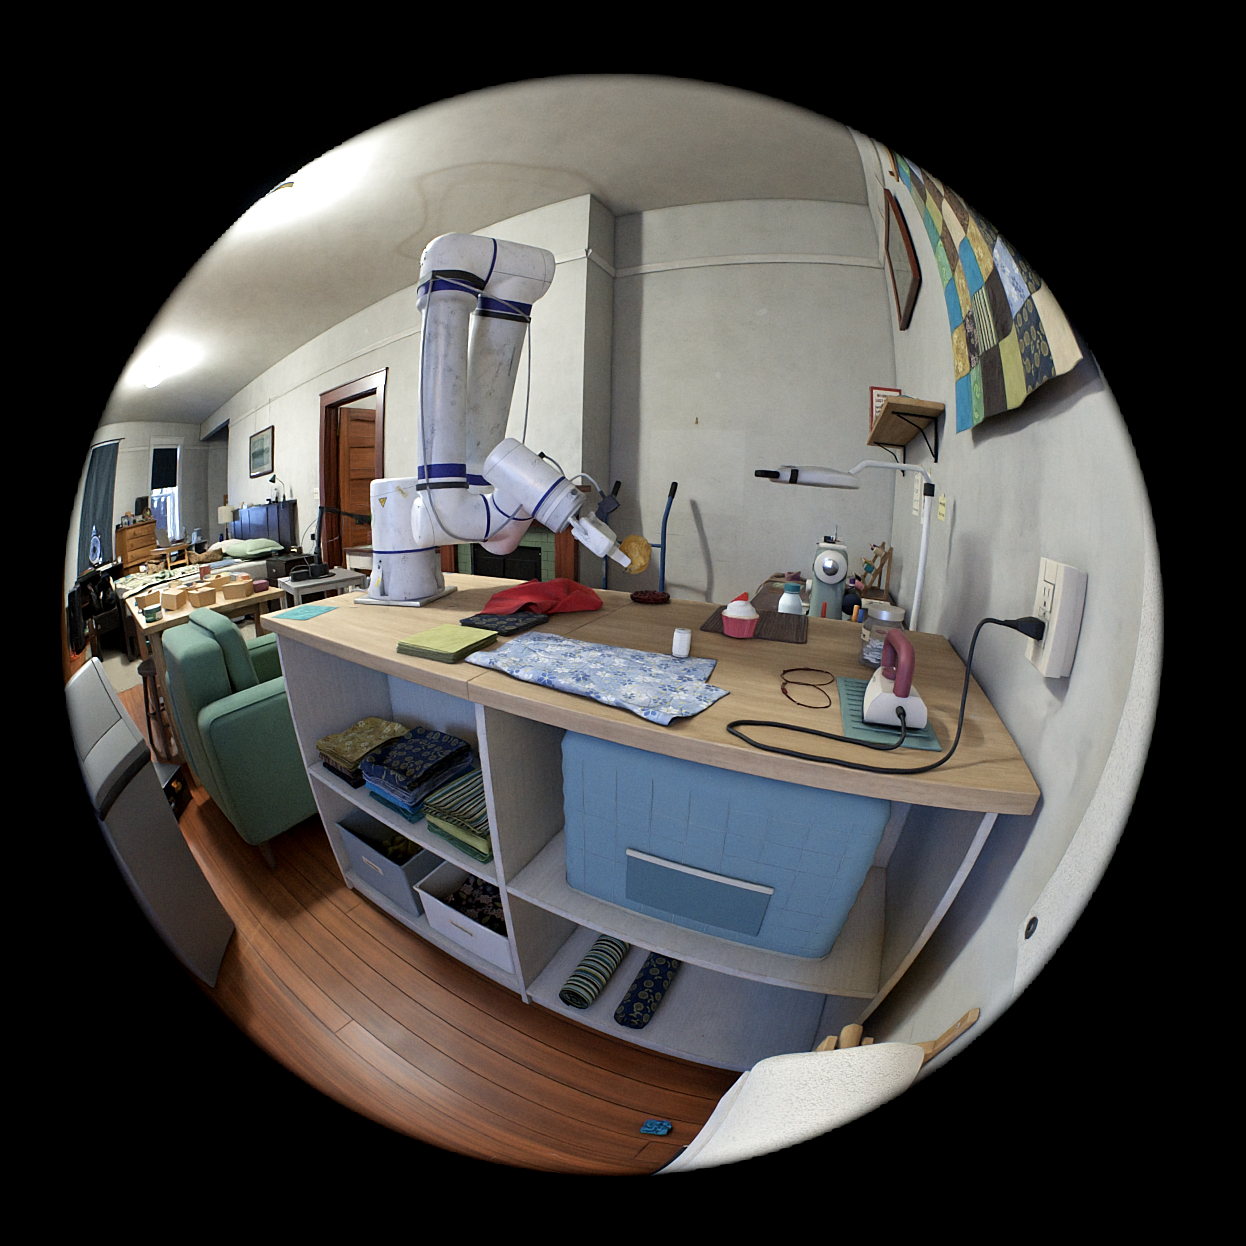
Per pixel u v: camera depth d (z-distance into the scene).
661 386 2.334
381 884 1.056
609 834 0.667
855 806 0.497
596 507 2.510
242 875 1.064
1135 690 0.157
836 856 0.515
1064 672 0.328
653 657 0.733
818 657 0.743
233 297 2.027
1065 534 0.352
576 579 2.449
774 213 1.767
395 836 1.260
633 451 2.497
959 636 0.793
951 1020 0.271
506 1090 0.612
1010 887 0.327
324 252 1.990
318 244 1.849
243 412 4.577
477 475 1.048
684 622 0.939
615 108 1.014
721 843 0.584
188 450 5.399
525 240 2.101
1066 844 0.238
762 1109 0.205
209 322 2.217
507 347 0.902
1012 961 0.226
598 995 0.846
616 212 2.084
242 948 0.779
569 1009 0.804
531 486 0.840
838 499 2.088
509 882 0.753
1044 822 0.306
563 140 1.308
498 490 0.878
